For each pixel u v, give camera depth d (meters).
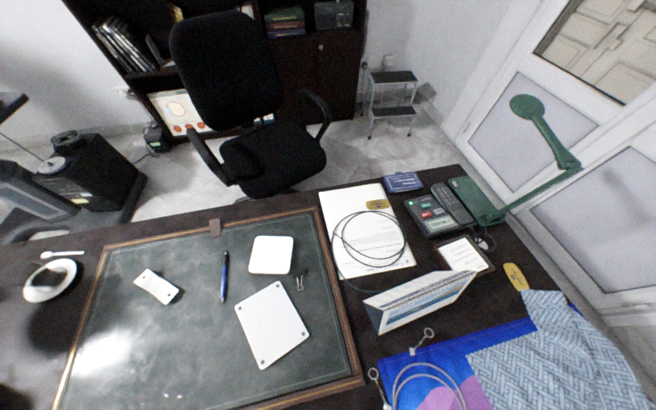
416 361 0.478
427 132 2.036
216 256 0.600
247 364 0.466
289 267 0.563
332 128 2.080
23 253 0.625
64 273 0.588
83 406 0.431
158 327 0.506
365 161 1.835
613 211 1.049
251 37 0.985
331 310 0.523
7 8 1.284
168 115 1.770
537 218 1.390
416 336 0.505
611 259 1.091
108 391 0.443
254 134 1.284
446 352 0.487
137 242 0.627
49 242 0.644
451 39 1.751
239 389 0.443
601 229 1.105
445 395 0.447
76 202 1.365
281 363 0.466
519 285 0.563
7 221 1.451
